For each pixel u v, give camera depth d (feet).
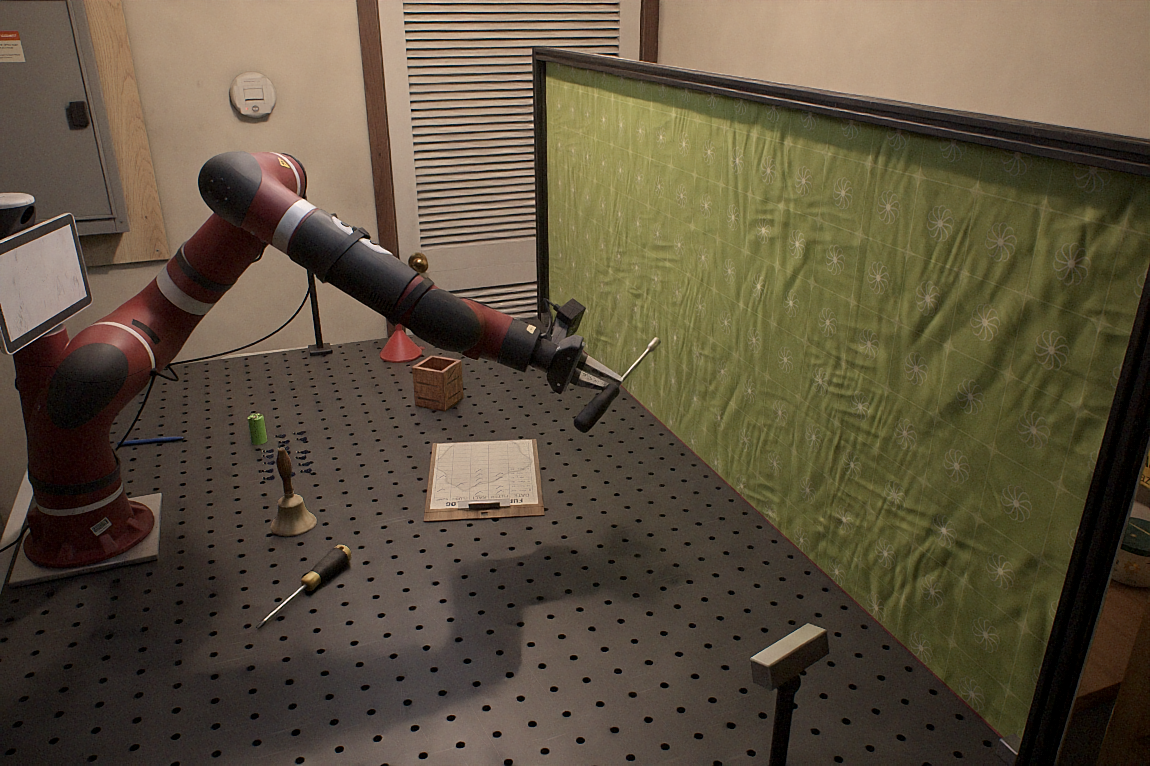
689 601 4.762
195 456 6.240
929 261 3.865
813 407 4.845
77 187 8.121
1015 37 5.521
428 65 9.211
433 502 5.660
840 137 4.295
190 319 5.274
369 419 6.792
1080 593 3.266
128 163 8.484
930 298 3.893
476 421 6.765
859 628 4.562
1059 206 3.216
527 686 4.173
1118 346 3.080
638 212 6.559
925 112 3.625
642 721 3.974
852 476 4.611
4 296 4.332
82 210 8.207
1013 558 3.671
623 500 5.713
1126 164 2.850
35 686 4.162
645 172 6.349
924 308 3.936
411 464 6.143
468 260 10.166
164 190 8.742
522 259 10.404
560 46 9.705
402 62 9.098
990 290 3.572
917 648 4.330
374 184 9.422
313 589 4.829
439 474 5.991
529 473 6.007
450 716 4.011
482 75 9.492
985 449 3.725
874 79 6.765
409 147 9.446
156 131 8.522
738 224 5.283
